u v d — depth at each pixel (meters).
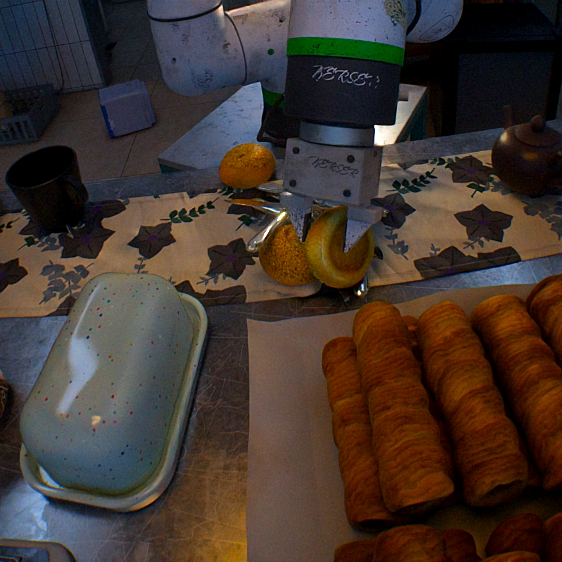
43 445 0.278
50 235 0.564
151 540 0.272
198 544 0.268
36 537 0.274
